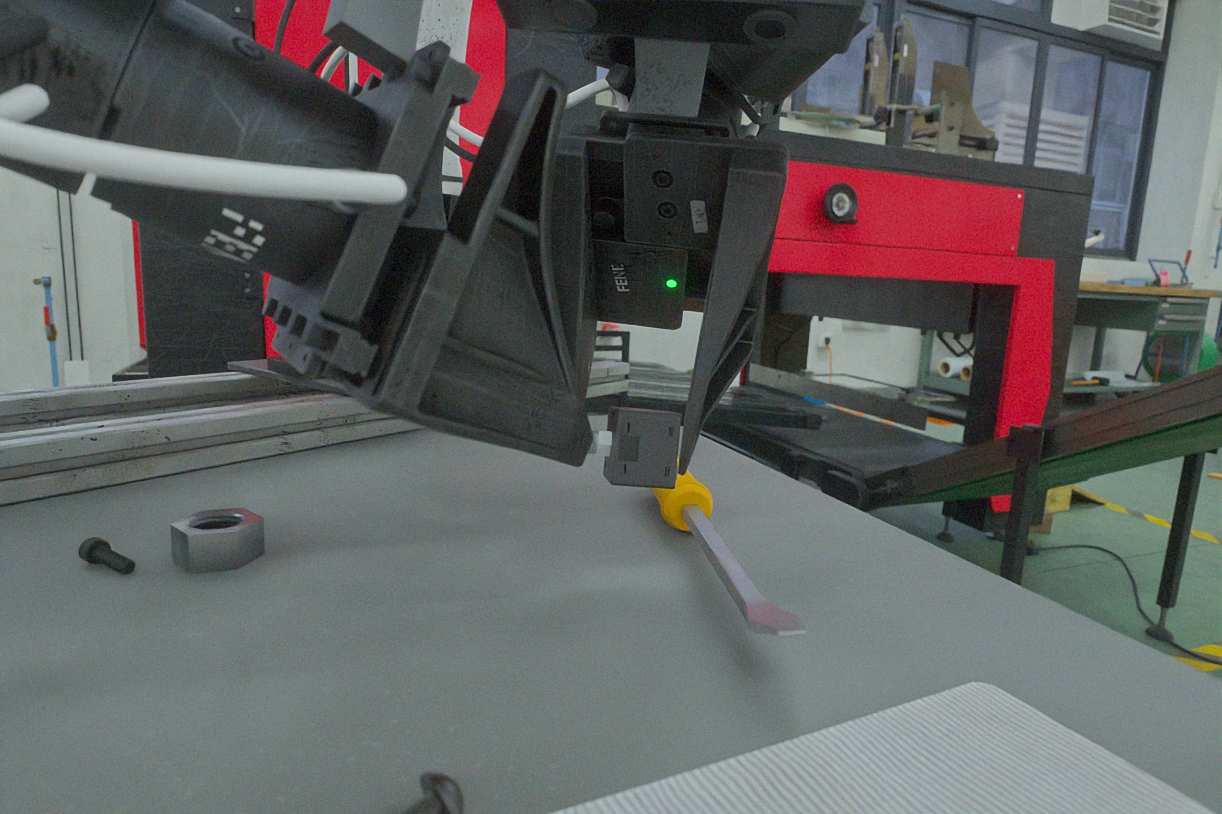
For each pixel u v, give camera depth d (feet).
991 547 6.981
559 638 0.817
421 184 0.729
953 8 15.119
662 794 0.565
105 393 1.615
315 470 1.419
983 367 6.842
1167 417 3.499
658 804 0.554
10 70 0.487
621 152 0.916
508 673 0.741
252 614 0.836
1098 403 16.631
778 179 0.836
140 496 1.218
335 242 0.639
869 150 5.632
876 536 1.195
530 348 0.740
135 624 0.798
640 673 0.753
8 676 0.687
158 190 0.569
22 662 0.712
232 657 0.743
